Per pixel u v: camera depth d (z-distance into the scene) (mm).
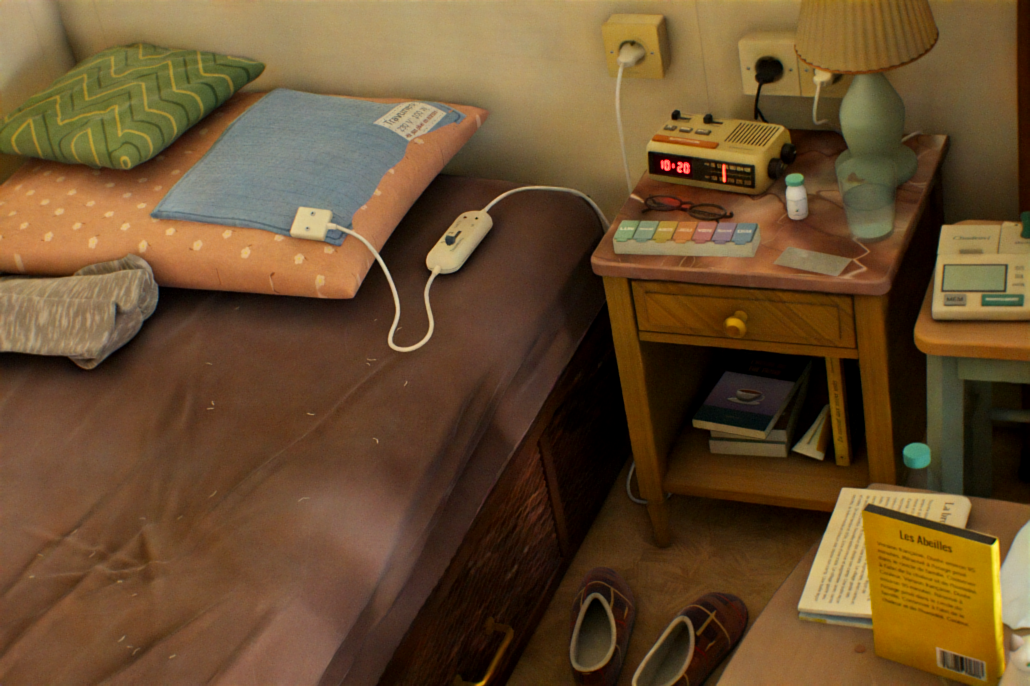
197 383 2678
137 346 2762
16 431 2670
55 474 2580
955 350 2478
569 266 2866
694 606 2719
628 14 2887
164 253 2787
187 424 2622
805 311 2595
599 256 2671
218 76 2992
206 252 2762
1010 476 2946
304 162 2852
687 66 2902
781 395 2886
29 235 2874
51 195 2933
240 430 2606
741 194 2740
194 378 2682
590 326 2957
